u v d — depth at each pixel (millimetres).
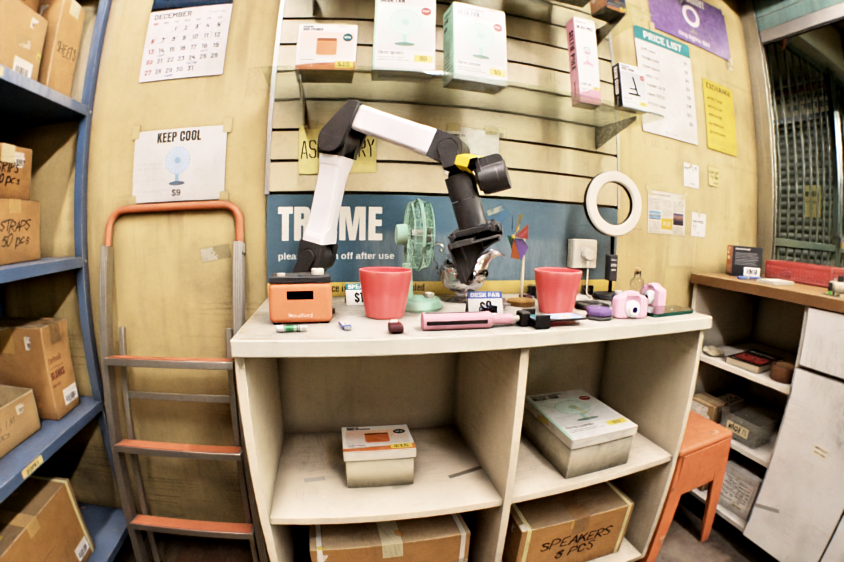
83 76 844
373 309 814
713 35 1247
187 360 912
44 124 820
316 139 1005
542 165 1140
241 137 984
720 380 1414
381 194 1080
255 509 930
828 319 756
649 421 1024
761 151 1338
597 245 1215
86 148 865
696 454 967
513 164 1122
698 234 1325
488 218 1131
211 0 895
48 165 857
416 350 693
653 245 1283
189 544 1066
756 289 1016
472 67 862
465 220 781
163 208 944
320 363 1087
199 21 899
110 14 830
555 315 797
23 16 535
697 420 1123
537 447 1024
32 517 592
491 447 889
